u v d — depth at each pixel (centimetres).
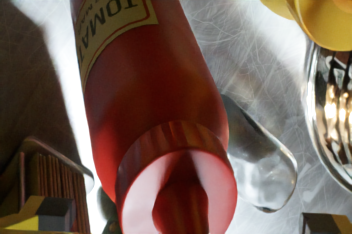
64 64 35.5
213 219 22.5
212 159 21.2
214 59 37.7
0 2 33.0
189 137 21.3
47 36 34.5
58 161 38.0
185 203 20.9
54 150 37.8
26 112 36.4
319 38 20.0
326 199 45.5
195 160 21.1
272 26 37.7
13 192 37.6
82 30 28.4
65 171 37.7
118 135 22.8
